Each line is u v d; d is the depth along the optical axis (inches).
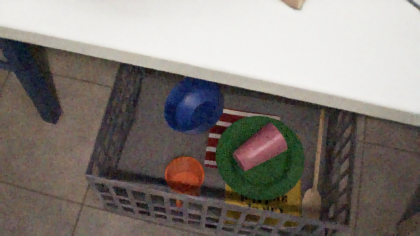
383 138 45.57
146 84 47.92
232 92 47.28
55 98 47.42
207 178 43.48
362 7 15.84
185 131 42.39
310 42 15.15
